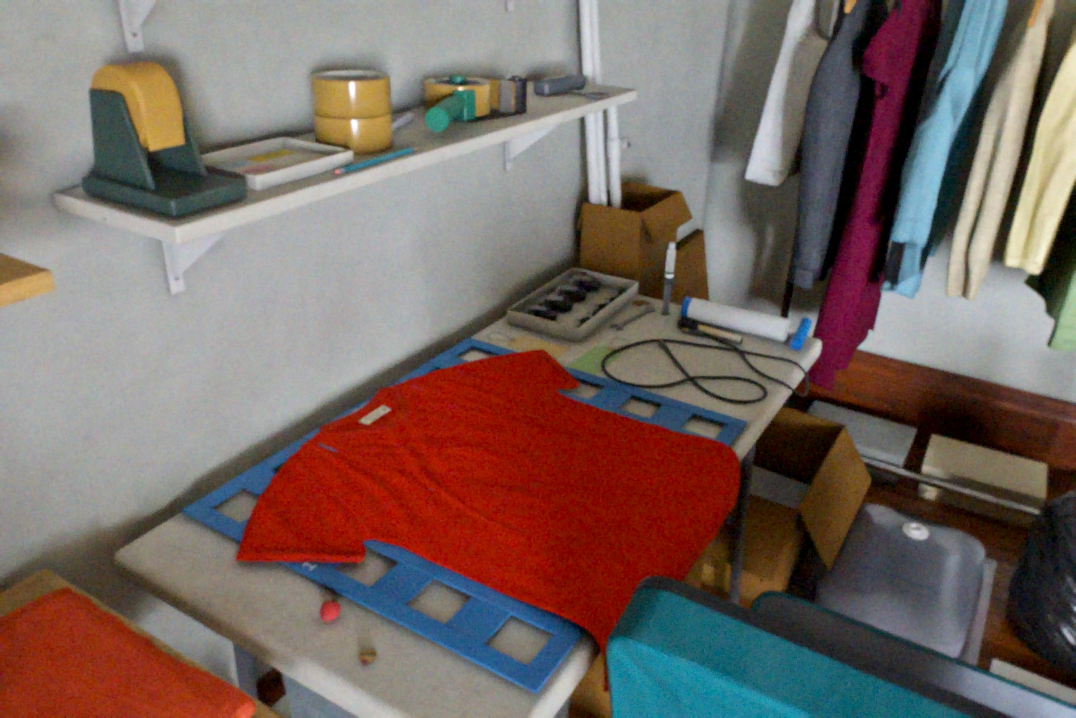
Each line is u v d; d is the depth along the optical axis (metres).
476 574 1.087
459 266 1.739
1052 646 1.898
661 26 2.256
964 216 1.964
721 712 0.635
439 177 1.605
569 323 1.801
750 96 2.711
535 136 1.728
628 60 2.144
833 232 2.260
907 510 2.496
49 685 0.880
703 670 0.619
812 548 2.330
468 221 1.725
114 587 1.208
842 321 2.218
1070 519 1.863
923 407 2.772
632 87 2.203
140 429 1.176
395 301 1.588
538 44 1.776
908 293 2.254
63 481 1.096
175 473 1.249
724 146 2.816
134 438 1.172
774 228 2.830
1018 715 1.114
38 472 1.063
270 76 1.210
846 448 2.271
